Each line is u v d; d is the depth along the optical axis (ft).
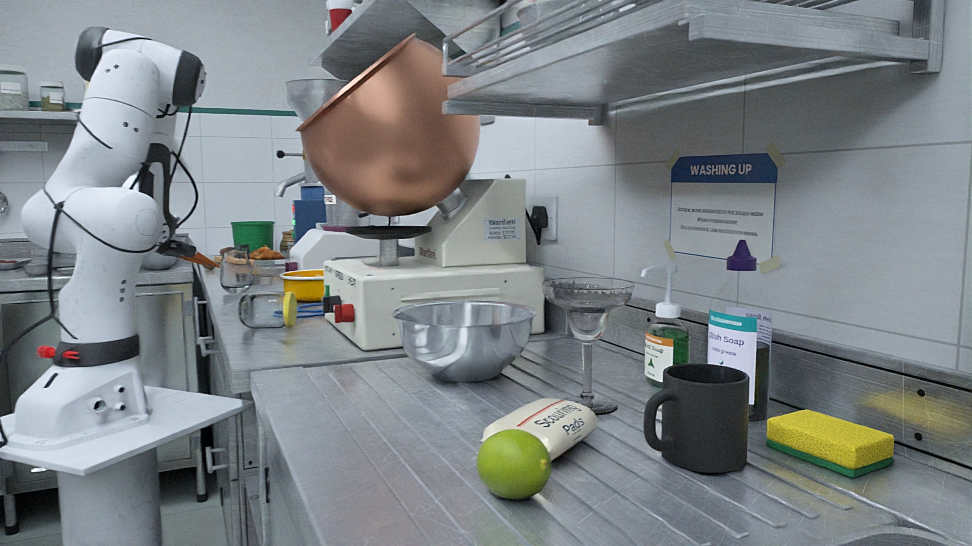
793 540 1.833
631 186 3.860
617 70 2.771
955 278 2.271
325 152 4.055
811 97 2.745
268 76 10.301
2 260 8.748
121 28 9.482
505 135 5.290
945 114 2.273
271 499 3.537
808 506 2.029
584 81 3.046
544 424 2.345
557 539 1.847
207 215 10.142
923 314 2.375
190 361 8.269
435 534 1.879
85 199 3.573
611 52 2.406
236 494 5.339
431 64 4.053
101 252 3.560
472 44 5.228
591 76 2.913
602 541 1.835
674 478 2.232
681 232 3.489
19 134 9.124
